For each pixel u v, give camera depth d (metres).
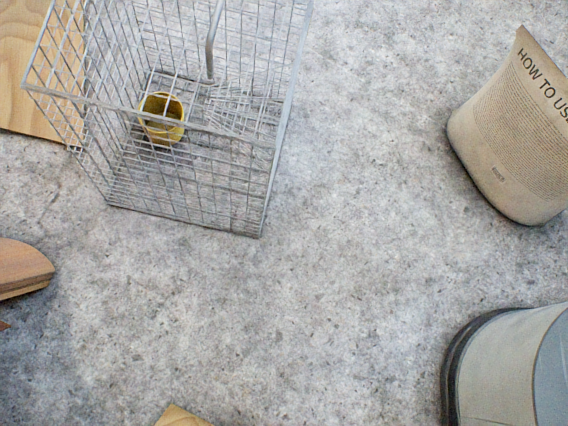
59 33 1.057
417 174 1.060
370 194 1.042
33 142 1.009
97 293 0.952
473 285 1.015
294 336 0.963
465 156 1.038
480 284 1.017
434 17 1.152
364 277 1.000
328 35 1.119
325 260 1.002
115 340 0.935
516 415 0.723
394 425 0.941
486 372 0.819
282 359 0.951
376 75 1.106
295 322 0.969
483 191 1.039
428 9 1.155
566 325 0.703
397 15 1.145
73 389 0.911
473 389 0.850
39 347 0.923
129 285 0.960
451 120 1.060
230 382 0.935
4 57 1.035
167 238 0.986
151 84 1.058
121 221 0.987
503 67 0.865
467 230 1.041
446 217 1.044
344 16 1.133
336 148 1.059
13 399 0.901
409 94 1.102
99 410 0.907
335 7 1.137
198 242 0.989
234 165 1.032
